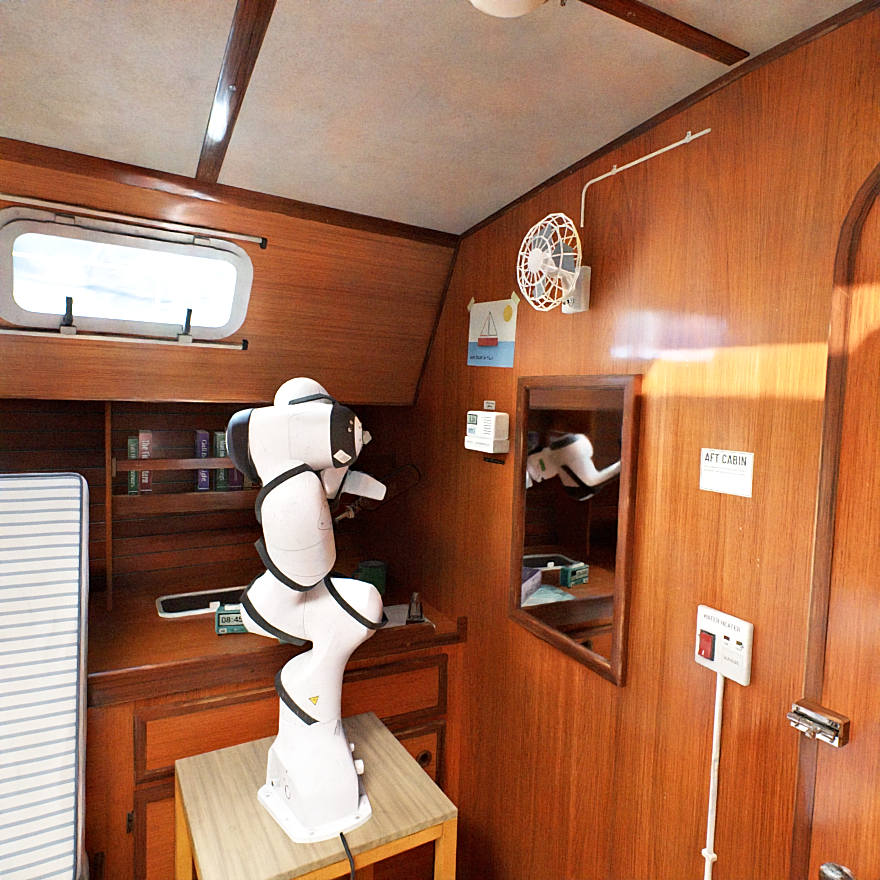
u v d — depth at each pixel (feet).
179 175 3.891
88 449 5.852
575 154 3.681
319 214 4.471
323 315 4.988
